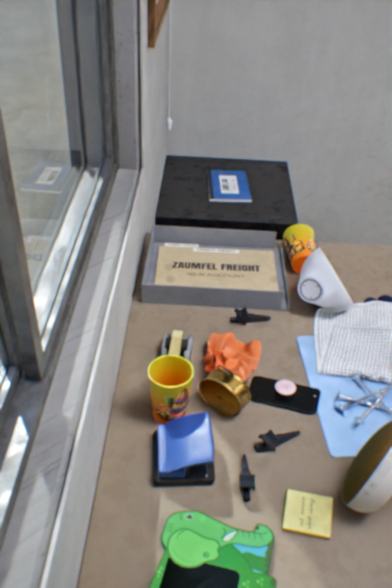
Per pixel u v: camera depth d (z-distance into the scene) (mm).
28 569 686
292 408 1148
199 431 1023
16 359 856
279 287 1452
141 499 990
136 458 1054
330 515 968
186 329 1327
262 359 1261
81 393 908
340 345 1291
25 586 670
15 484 746
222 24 1987
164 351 1216
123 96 1372
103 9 1182
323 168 2324
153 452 1049
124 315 1275
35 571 686
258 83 2115
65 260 1051
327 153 2281
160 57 1753
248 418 1135
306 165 2319
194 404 1158
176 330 1226
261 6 1943
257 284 1449
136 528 948
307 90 2123
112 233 1253
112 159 1416
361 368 1233
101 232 1254
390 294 1452
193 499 994
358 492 917
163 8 1609
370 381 1216
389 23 1956
